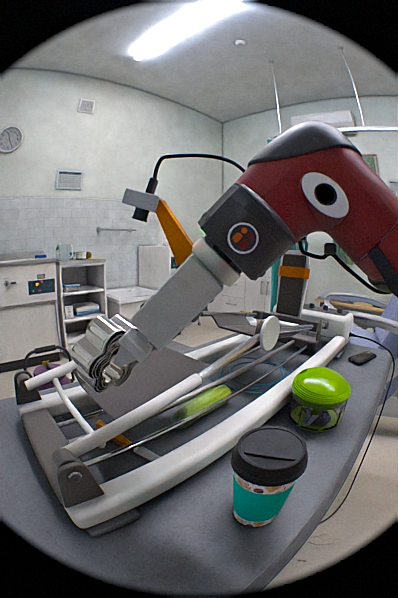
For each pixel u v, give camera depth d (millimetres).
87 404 504
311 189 194
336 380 456
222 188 4069
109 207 2797
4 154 1797
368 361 762
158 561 190
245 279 3376
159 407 339
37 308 1929
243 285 3405
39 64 1588
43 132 2034
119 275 3031
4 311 1712
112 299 2476
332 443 408
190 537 235
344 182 188
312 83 2254
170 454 345
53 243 2406
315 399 436
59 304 2188
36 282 1865
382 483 762
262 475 219
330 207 190
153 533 237
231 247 197
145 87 2652
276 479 215
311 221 219
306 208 209
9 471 282
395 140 2070
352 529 571
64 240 2489
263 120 3325
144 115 2850
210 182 3864
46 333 2008
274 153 205
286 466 218
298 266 794
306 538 227
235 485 252
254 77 2374
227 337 1055
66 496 211
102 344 250
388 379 1053
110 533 225
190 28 1492
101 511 227
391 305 1399
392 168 2213
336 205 188
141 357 240
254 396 611
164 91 2801
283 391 530
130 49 1771
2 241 1998
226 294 3619
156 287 2963
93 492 238
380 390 585
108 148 2632
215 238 199
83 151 2428
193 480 347
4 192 1913
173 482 309
